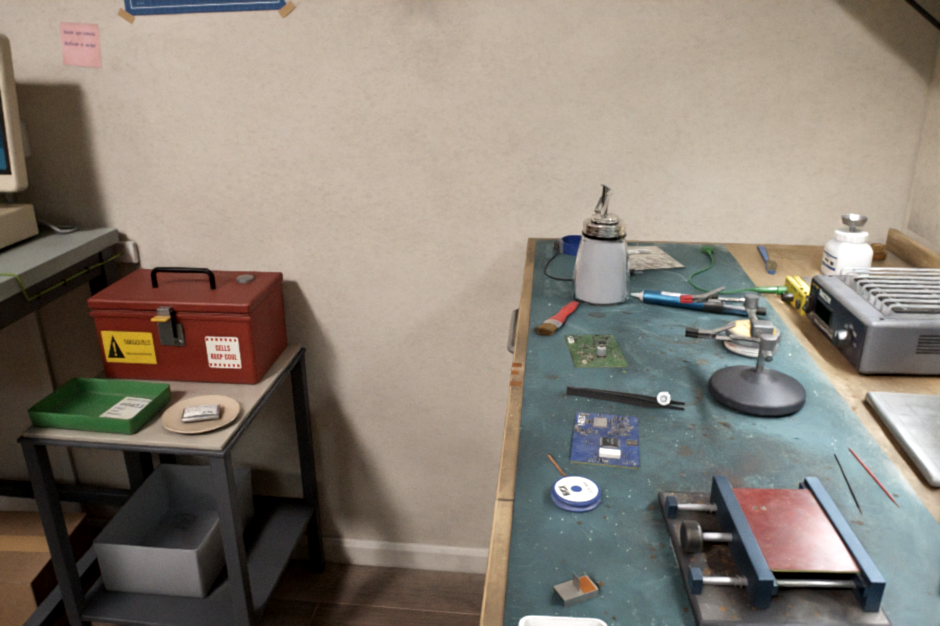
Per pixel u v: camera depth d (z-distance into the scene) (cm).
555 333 91.1
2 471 170.0
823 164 125.2
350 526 164.1
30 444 113.9
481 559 161.6
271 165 136.2
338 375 150.5
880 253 119.5
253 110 132.8
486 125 129.2
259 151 135.4
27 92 136.2
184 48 130.1
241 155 136.1
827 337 87.2
